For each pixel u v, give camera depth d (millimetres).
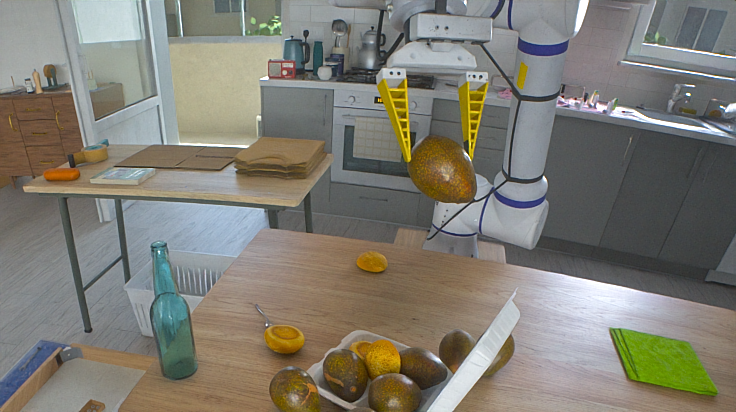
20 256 2984
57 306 2507
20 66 3605
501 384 886
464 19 463
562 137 2519
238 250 2936
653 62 2613
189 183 1664
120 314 2431
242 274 1175
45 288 2656
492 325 624
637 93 2664
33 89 3474
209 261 2334
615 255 2918
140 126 3457
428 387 810
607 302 1120
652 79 2588
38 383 1963
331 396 807
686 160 2379
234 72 4749
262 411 832
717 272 2772
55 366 2052
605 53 2581
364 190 3091
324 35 2973
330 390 869
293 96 2795
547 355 954
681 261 2744
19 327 2370
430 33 467
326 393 812
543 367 925
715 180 2391
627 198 2618
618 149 2460
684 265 2806
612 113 2409
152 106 3520
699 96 2559
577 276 2800
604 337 1007
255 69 4679
